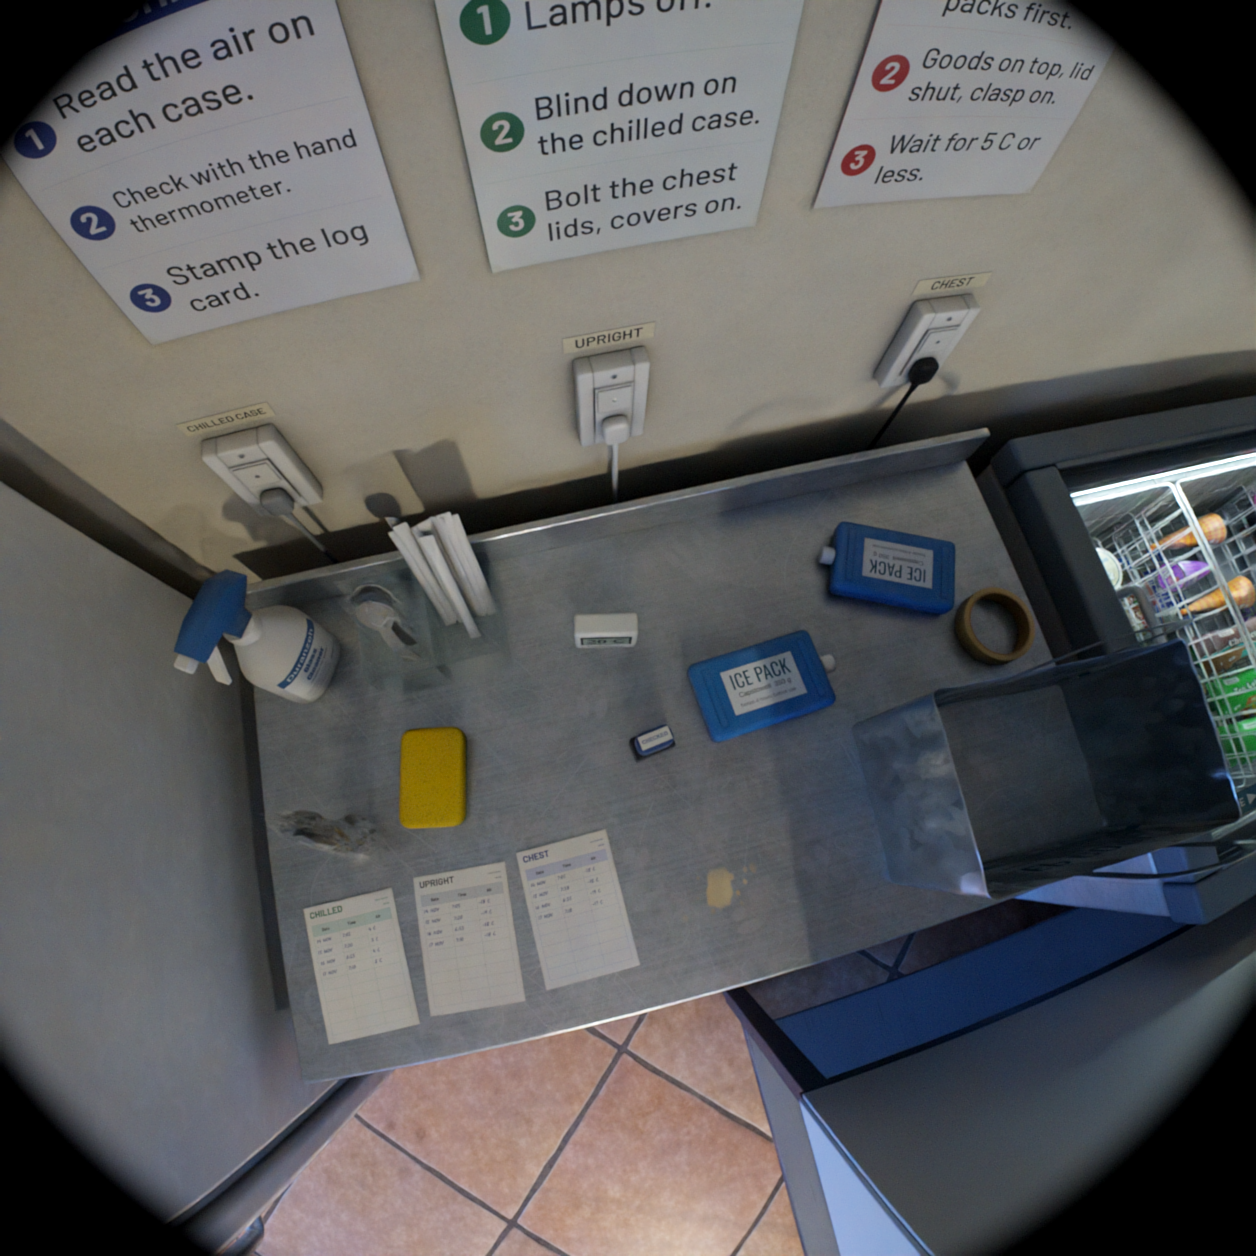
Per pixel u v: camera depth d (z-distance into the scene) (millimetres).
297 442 618
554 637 777
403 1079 1347
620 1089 1347
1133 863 785
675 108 391
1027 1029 726
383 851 700
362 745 736
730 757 734
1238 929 724
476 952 667
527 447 723
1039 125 444
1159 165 496
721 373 680
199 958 581
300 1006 647
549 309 540
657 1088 1347
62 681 495
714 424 771
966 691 618
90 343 441
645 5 326
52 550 512
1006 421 943
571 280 516
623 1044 1378
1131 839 592
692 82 376
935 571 775
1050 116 436
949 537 822
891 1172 536
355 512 763
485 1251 1229
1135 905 788
